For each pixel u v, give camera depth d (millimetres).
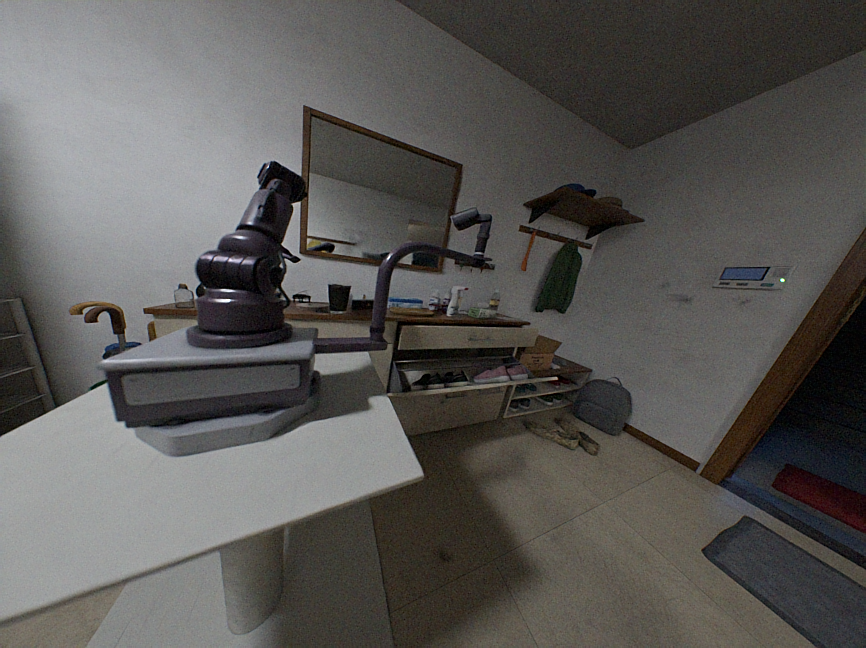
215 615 519
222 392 291
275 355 305
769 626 614
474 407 1285
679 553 772
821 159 919
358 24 851
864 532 928
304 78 842
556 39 939
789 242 971
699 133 1253
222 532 206
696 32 862
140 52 689
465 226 573
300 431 342
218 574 587
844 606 673
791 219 971
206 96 767
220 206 868
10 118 643
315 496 247
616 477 1074
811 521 951
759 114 1070
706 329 1173
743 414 1039
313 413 388
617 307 1563
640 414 1400
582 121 1347
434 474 976
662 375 1319
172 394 268
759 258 1039
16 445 267
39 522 198
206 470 263
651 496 990
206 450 286
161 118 745
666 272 1338
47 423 304
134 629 487
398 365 1089
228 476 259
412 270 1243
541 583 650
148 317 892
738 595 674
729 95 1095
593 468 1115
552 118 1268
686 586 682
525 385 1559
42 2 606
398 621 548
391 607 569
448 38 969
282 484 257
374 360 946
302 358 320
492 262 1427
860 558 824
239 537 204
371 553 667
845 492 1140
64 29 631
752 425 1014
